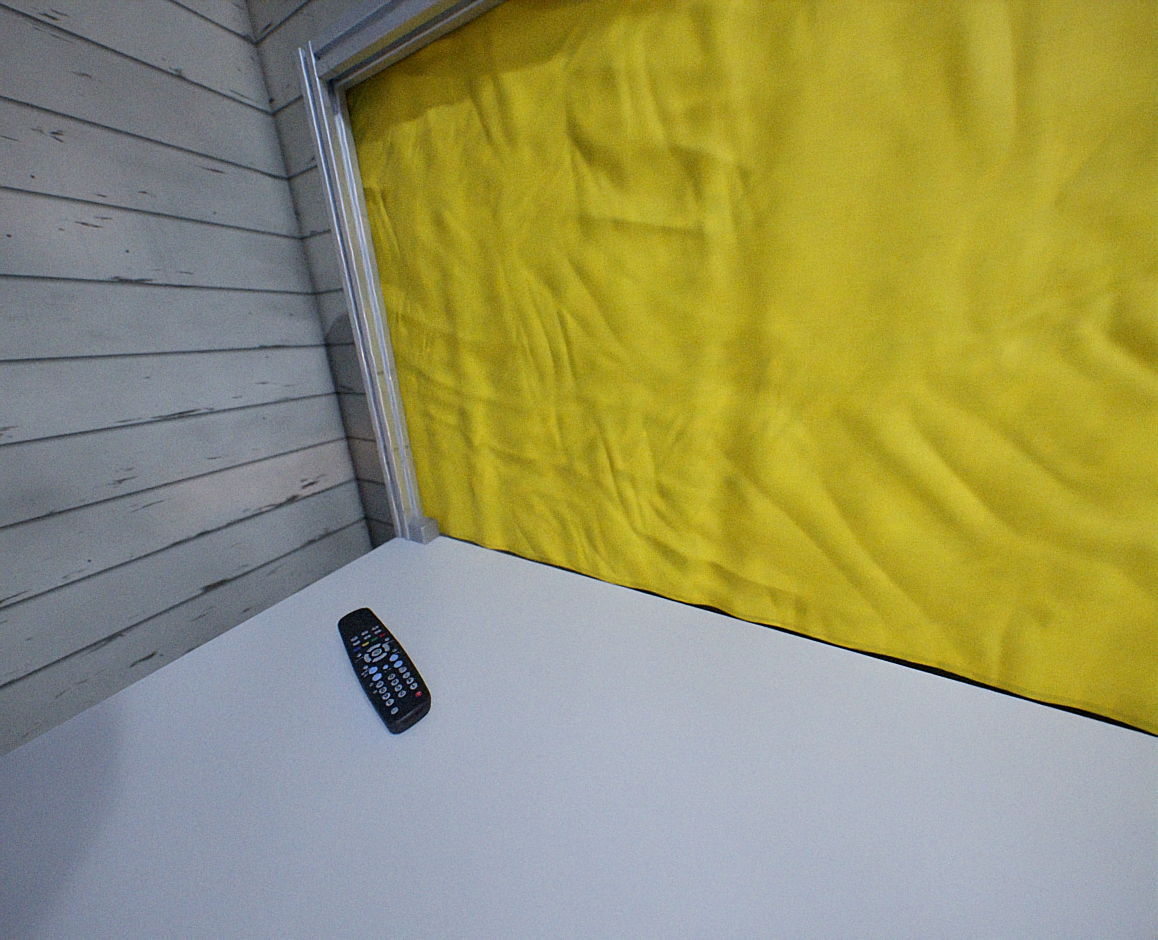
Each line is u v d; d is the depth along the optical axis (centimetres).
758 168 35.2
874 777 30.8
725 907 24.3
